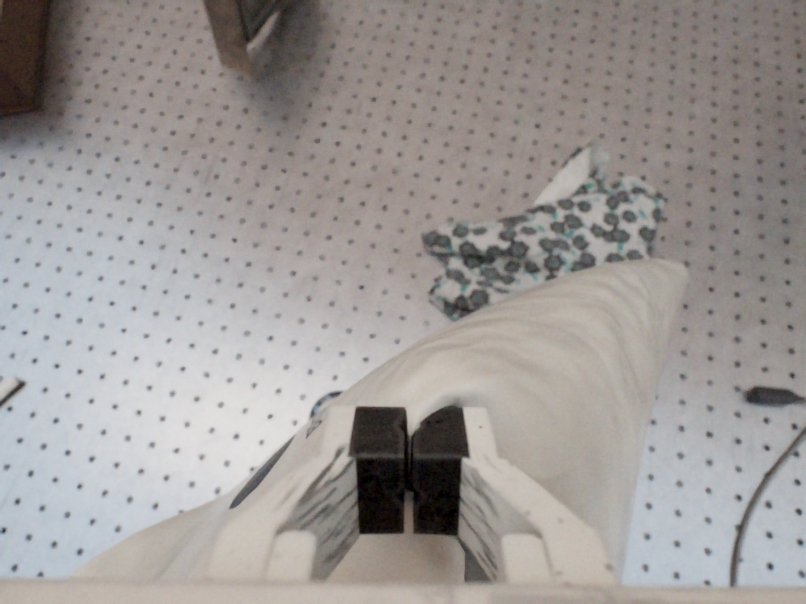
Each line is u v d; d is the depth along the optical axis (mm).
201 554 161
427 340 151
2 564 476
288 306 566
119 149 654
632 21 712
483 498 87
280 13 738
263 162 640
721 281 562
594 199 577
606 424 155
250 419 520
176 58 710
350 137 651
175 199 623
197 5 749
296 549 72
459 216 603
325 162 637
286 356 544
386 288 570
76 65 711
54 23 743
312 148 646
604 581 67
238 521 77
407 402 105
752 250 575
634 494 204
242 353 547
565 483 123
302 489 83
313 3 743
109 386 537
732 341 537
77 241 604
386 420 100
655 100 659
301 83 687
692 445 499
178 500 493
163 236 604
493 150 637
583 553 71
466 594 58
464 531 95
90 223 613
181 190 627
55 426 523
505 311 180
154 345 553
